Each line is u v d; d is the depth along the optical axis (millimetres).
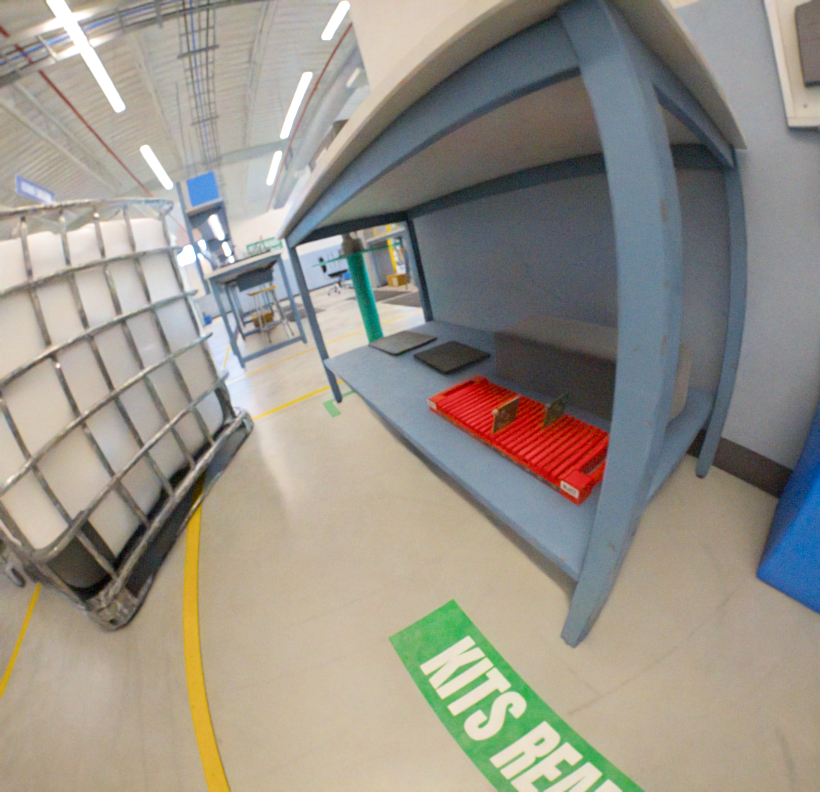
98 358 692
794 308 337
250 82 3536
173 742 279
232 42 2220
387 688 444
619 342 210
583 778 199
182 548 850
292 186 7749
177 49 1783
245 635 569
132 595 608
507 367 885
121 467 745
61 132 1662
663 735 202
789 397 402
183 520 981
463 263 1369
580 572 359
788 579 258
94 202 599
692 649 314
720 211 425
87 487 599
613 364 571
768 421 473
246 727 359
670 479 688
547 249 951
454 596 602
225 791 209
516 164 714
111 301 762
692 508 584
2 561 493
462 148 517
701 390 610
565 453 536
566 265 914
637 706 278
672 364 194
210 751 287
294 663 505
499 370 922
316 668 493
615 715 283
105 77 1047
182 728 320
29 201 2382
